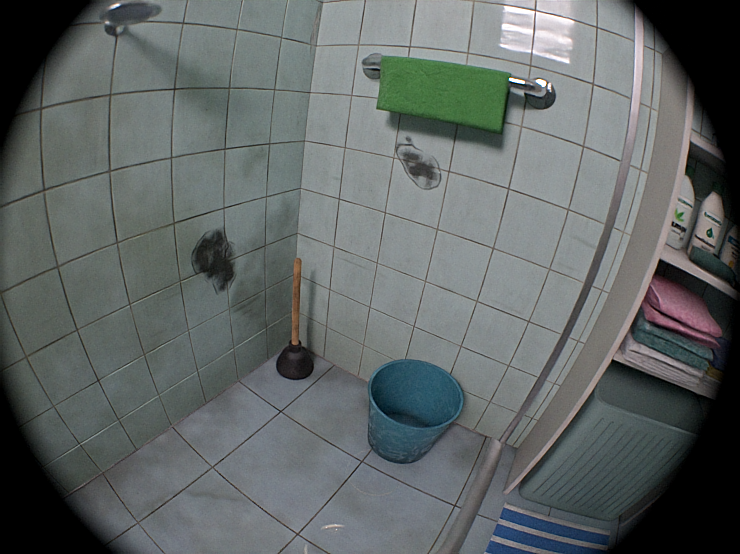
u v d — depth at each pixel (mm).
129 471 640
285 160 930
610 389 687
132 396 681
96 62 369
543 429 735
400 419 1013
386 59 672
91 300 535
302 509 692
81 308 515
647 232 472
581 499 620
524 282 764
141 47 435
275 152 883
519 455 834
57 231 428
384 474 824
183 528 551
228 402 975
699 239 408
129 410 677
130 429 685
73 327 502
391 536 644
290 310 1213
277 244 1032
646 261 449
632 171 536
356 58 792
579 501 629
